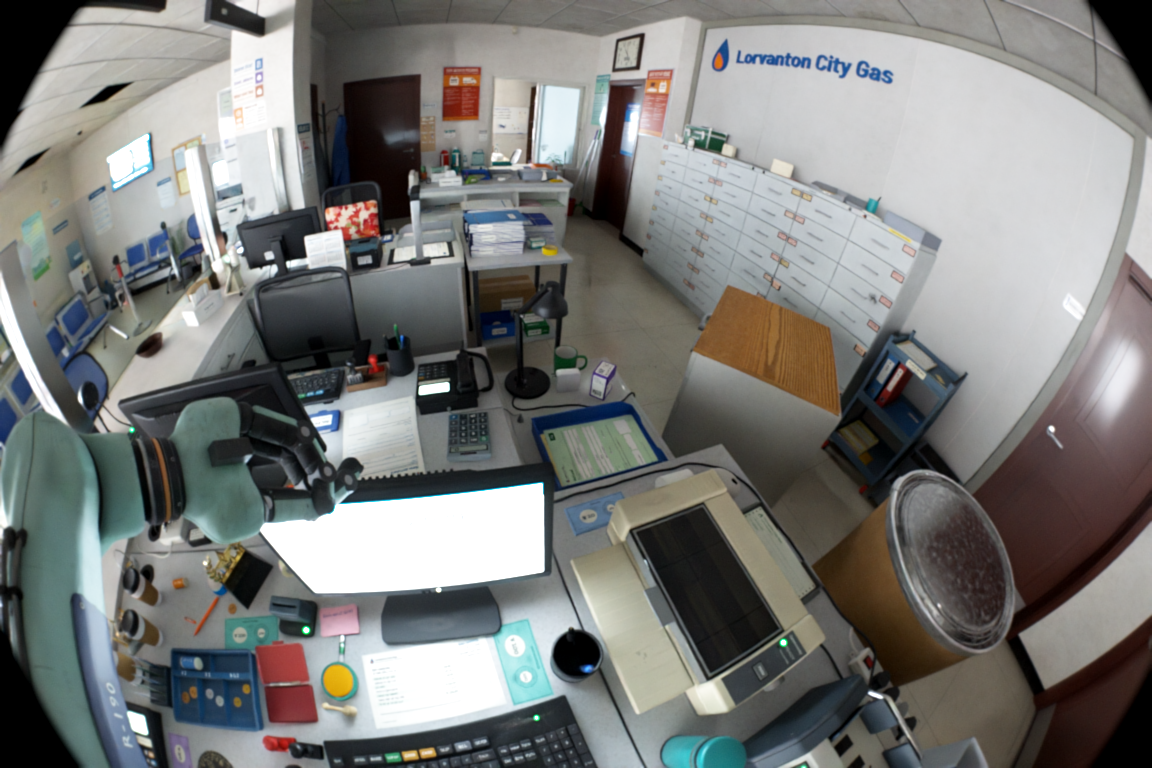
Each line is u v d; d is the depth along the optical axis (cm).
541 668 53.2
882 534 69.4
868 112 153.8
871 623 62.2
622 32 335.7
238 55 116.0
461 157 439.9
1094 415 63.7
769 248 228.4
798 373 130.1
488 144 441.3
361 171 400.3
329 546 40.8
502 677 51.0
